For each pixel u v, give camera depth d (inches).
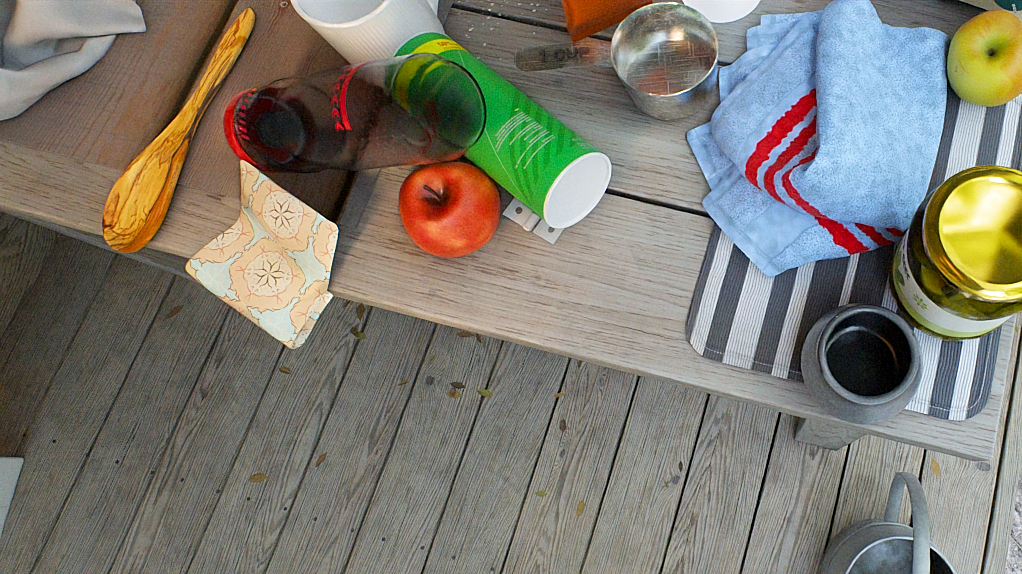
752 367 20.93
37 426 54.32
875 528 46.54
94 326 56.38
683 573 51.26
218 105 23.38
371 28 20.46
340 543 51.94
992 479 52.84
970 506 52.34
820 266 21.73
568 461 53.39
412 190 20.08
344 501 52.72
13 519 52.52
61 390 55.04
